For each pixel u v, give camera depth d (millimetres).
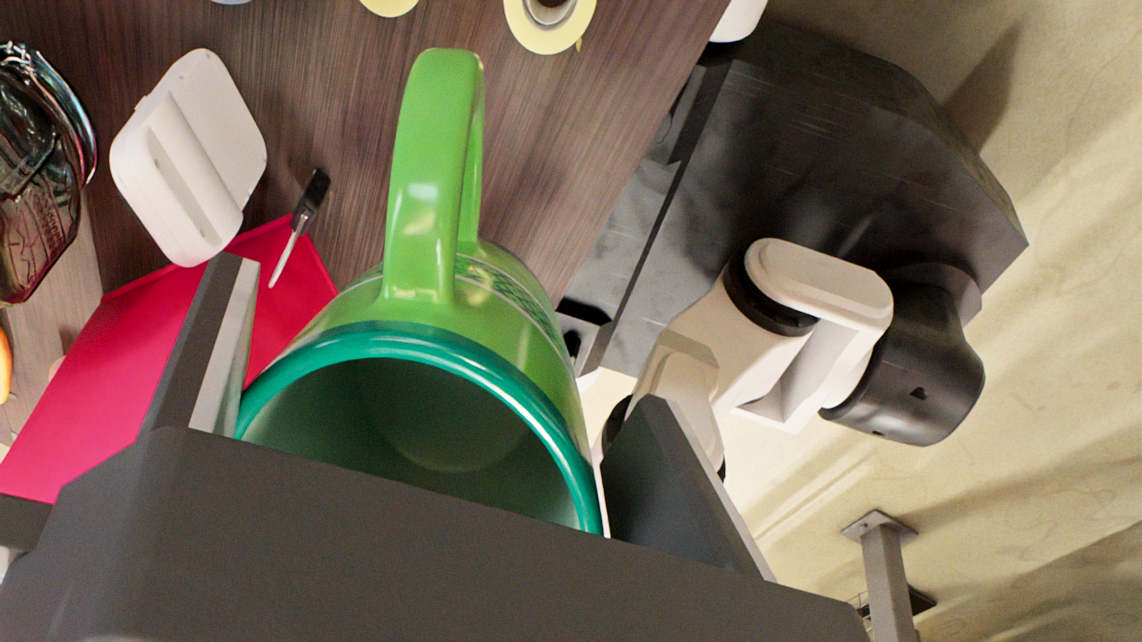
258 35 430
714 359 746
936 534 1471
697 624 70
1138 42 771
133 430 453
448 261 116
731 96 788
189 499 57
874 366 837
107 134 512
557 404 119
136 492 57
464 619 60
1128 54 781
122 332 570
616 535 134
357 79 436
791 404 931
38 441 529
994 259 848
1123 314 1011
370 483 66
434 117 114
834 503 1480
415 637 57
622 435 137
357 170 486
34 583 58
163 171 394
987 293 1043
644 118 411
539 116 426
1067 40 787
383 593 58
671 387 680
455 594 61
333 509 62
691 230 926
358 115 455
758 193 865
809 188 843
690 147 829
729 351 791
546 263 507
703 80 749
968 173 782
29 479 501
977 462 1295
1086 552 1397
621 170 439
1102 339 1049
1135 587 1436
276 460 63
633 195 889
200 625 51
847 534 1533
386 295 120
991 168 911
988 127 876
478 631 60
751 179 854
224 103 444
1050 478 1278
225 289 102
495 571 65
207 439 62
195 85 420
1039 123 857
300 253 526
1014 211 851
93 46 461
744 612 74
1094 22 768
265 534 58
